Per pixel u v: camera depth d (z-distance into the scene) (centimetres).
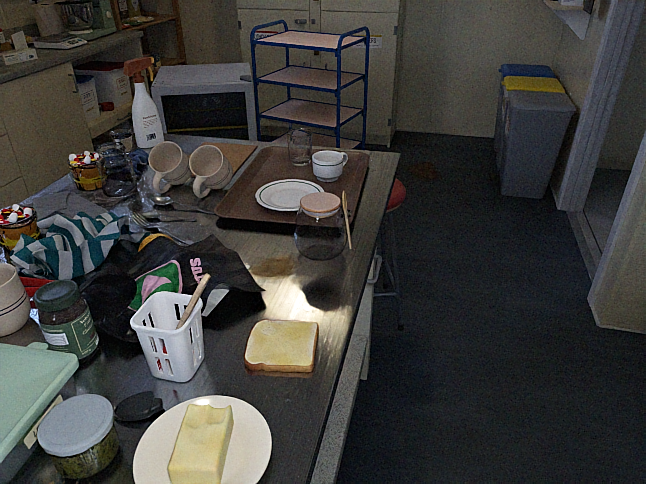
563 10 297.5
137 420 69.5
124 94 353.7
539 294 238.7
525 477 158.9
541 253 268.9
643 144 192.6
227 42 432.3
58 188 132.8
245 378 76.0
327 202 98.6
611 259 214.9
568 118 291.4
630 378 193.7
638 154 196.2
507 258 265.0
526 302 233.6
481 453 166.2
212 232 112.9
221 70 264.2
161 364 73.6
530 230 289.6
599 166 364.7
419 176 353.9
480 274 252.8
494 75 395.4
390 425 175.8
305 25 366.5
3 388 66.6
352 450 167.4
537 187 319.3
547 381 192.6
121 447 65.9
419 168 365.9
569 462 163.3
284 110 331.8
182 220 117.7
